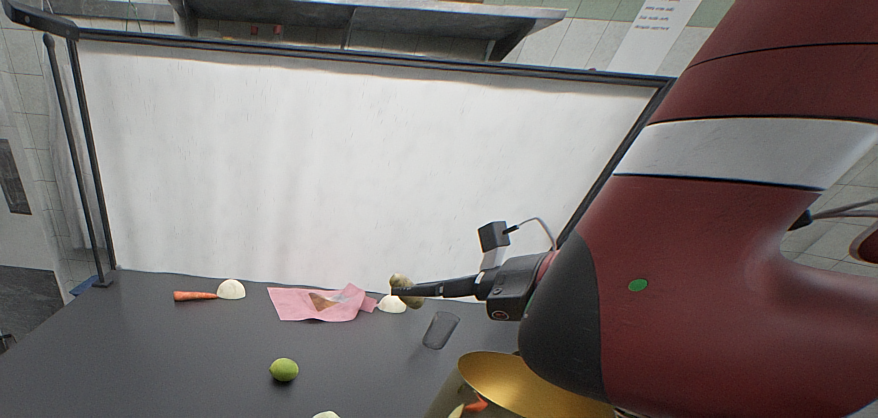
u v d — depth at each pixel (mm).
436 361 876
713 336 222
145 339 860
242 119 972
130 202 1141
